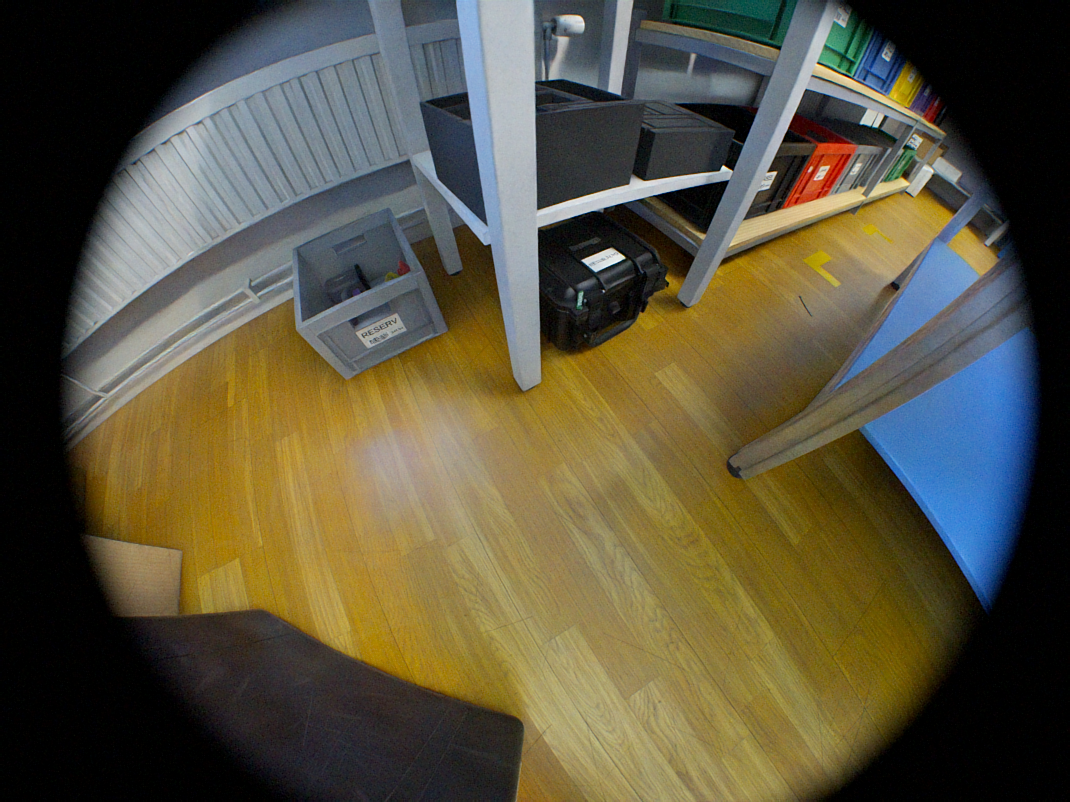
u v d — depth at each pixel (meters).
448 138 0.284
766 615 0.376
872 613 0.355
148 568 0.304
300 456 0.492
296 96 0.346
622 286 0.520
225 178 0.368
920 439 0.269
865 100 0.417
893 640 0.326
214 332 0.614
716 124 0.381
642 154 0.367
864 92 0.387
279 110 0.349
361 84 0.393
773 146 0.346
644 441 0.517
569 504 0.466
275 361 0.596
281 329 0.644
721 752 0.283
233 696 0.157
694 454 0.506
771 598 0.388
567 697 0.334
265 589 0.377
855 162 0.760
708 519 0.452
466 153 0.268
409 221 0.747
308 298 0.502
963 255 1.054
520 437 0.519
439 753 0.199
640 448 0.511
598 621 0.384
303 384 0.567
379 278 0.704
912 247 0.971
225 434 0.506
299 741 0.149
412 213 0.705
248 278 0.583
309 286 0.532
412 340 0.599
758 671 0.337
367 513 0.450
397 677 0.337
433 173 0.403
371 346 0.549
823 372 0.596
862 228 0.981
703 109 0.655
